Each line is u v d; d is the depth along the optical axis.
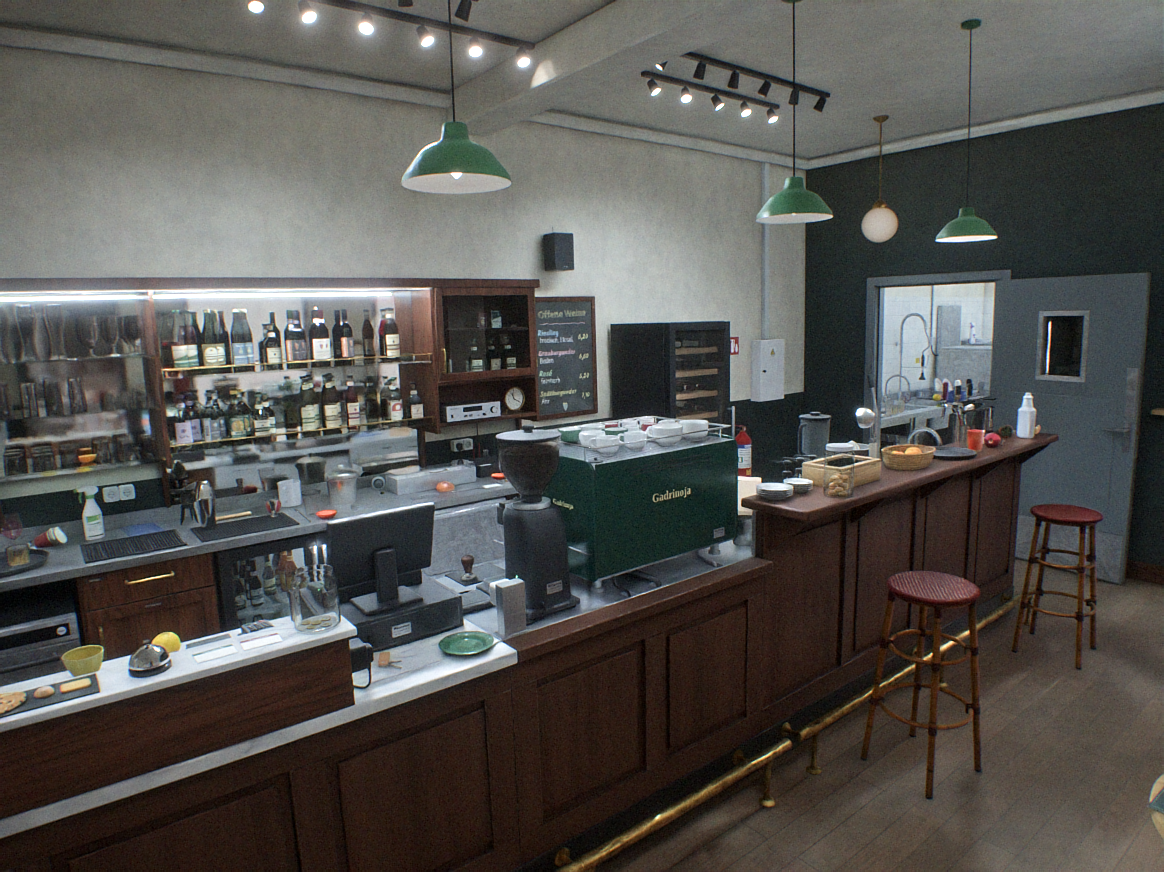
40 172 3.185
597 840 2.434
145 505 3.599
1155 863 2.311
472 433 4.712
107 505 3.495
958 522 3.866
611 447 2.534
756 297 6.276
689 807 2.443
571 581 2.647
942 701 3.423
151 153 3.449
